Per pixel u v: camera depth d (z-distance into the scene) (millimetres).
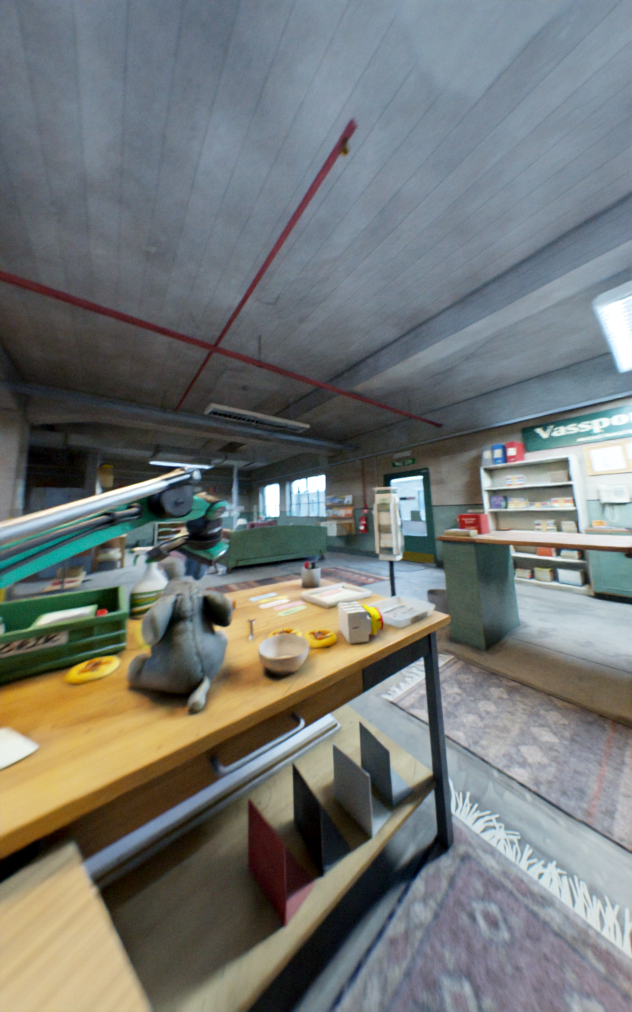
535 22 914
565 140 1209
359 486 5672
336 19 901
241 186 1353
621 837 718
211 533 388
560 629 1961
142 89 1039
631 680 1369
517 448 3290
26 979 206
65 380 3214
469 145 1219
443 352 2394
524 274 1790
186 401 3876
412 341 2449
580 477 2973
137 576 4016
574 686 1332
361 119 1131
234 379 3277
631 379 2744
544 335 2569
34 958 216
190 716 408
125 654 597
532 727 1085
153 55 963
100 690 474
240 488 9889
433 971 515
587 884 631
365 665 564
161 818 616
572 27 925
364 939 557
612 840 711
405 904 604
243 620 775
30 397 3200
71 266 1763
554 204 1463
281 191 1378
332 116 1121
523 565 3368
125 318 1829
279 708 441
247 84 1033
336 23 908
